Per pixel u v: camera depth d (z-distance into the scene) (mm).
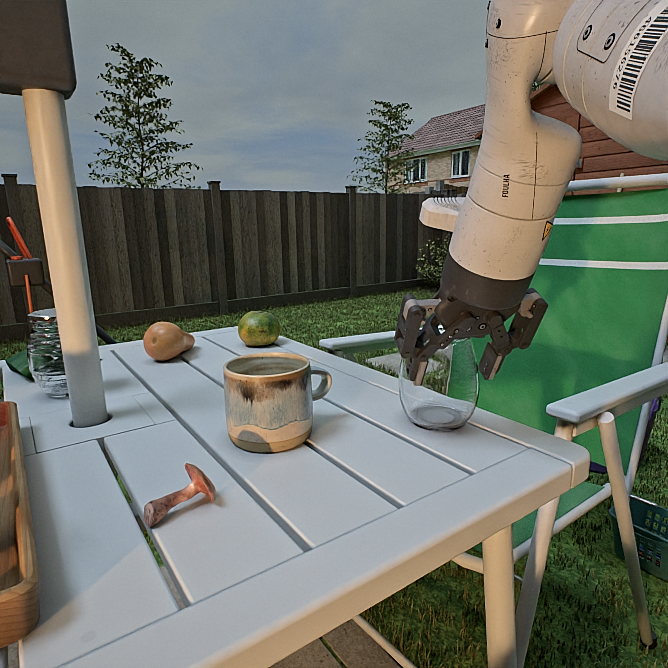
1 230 3973
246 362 535
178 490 416
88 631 272
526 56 284
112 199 4401
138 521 410
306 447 492
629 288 1027
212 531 359
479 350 1292
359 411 583
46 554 338
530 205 344
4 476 432
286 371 544
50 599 297
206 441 512
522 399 1197
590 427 694
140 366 792
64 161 497
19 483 366
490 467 443
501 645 524
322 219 5716
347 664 1047
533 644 1065
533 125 314
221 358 830
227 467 466
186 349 869
